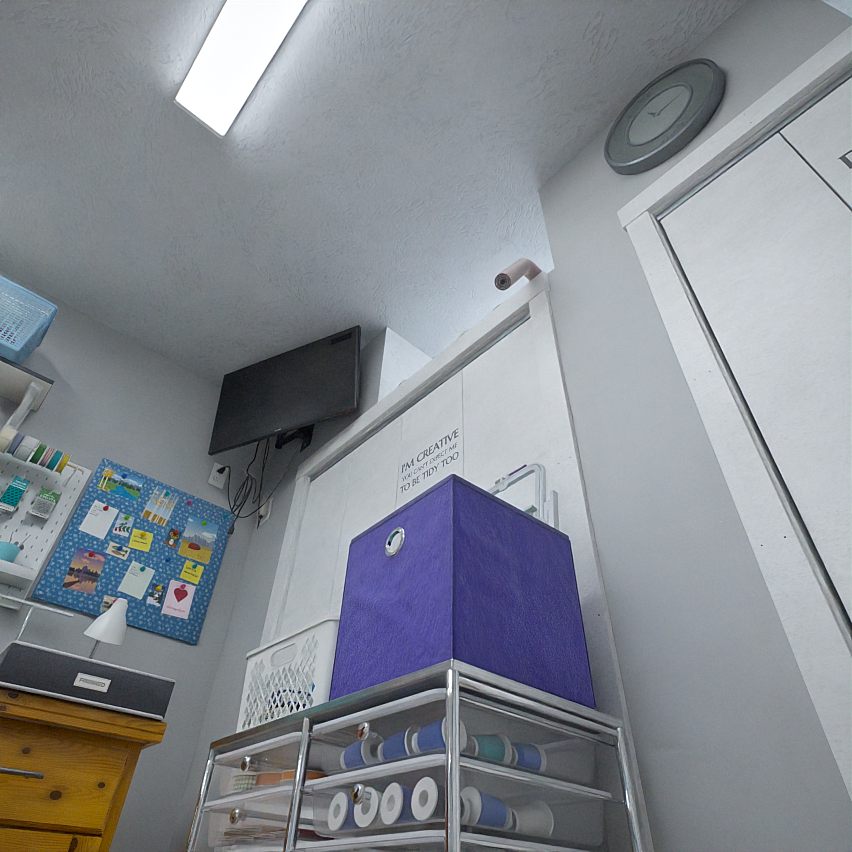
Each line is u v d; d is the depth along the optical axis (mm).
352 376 2269
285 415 2327
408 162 1964
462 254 2227
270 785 884
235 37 1645
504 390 1612
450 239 2180
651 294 1324
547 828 727
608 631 985
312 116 1860
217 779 1768
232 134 1910
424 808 621
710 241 1279
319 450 2368
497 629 765
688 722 834
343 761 794
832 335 960
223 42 1656
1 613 1789
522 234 2156
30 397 2045
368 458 2057
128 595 2055
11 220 2171
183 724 1988
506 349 1706
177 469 2444
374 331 2530
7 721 1183
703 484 996
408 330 2520
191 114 1806
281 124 1882
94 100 1842
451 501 842
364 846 656
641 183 1564
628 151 1625
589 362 1376
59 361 2317
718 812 755
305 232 2175
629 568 1028
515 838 701
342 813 727
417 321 2481
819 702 717
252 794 851
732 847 726
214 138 1922
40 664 1205
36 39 1718
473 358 1831
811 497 864
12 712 1151
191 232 2188
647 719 880
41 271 2341
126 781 1271
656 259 1346
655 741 856
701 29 1652
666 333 1231
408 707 709
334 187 2038
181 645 2110
